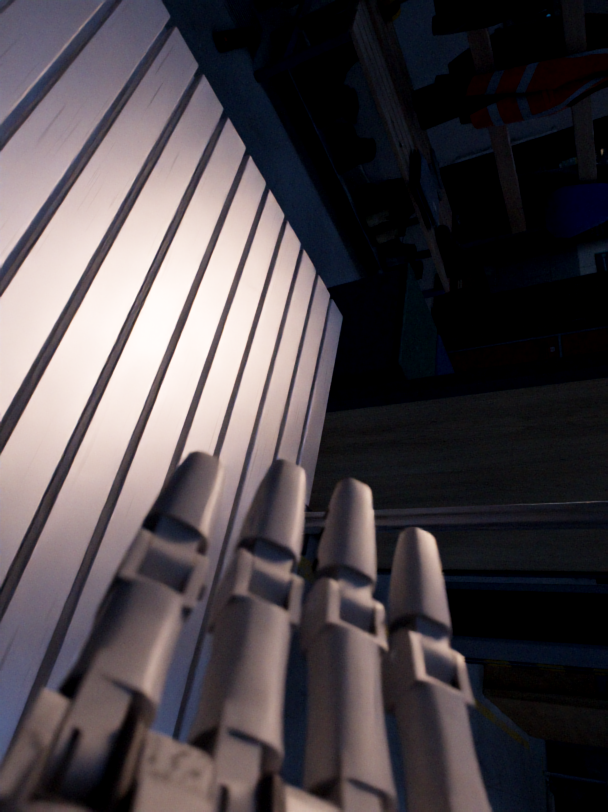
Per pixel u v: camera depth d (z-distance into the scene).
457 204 4.800
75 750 0.066
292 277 0.786
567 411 1.276
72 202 0.442
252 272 0.676
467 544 2.025
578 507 0.539
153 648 0.084
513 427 1.365
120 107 0.507
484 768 4.466
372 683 0.101
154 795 0.062
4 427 0.379
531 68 2.348
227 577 0.112
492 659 3.400
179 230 0.559
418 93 2.699
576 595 2.990
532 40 2.450
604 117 4.293
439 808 0.089
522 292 4.300
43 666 0.383
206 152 0.633
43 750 0.062
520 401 1.275
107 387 0.452
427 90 2.680
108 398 0.451
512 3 2.198
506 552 2.026
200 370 0.563
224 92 2.117
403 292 1.512
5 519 0.362
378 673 0.105
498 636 3.047
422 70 4.172
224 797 0.071
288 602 0.108
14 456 0.373
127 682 0.077
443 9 2.177
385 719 2.794
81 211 0.449
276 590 0.109
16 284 0.389
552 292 4.173
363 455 1.606
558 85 2.345
